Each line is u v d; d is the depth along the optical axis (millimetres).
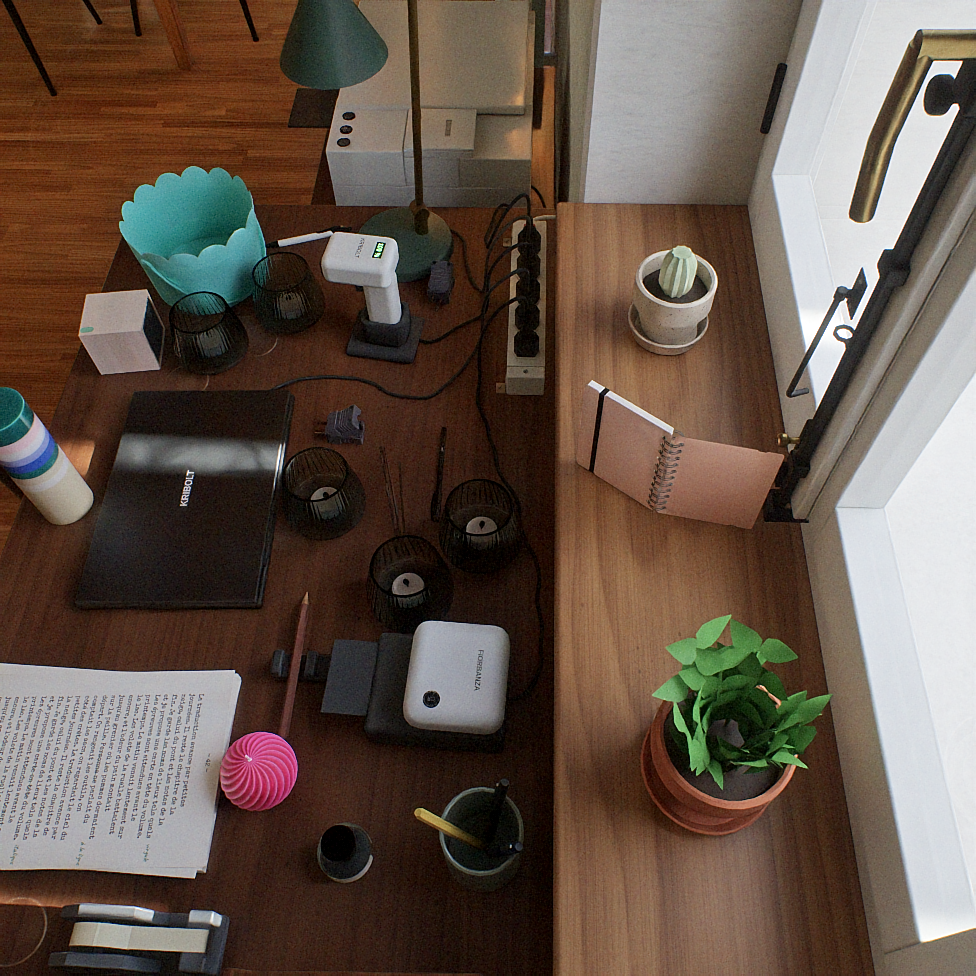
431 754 983
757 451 812
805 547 899
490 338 1306
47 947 888
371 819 947
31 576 1111
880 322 656
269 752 924
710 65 1027
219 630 1067
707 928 723
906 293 613
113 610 1084
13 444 1007
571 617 872
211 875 921
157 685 1015
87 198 2612
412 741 965
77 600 1067
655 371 1035
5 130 2791
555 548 918
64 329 2336
